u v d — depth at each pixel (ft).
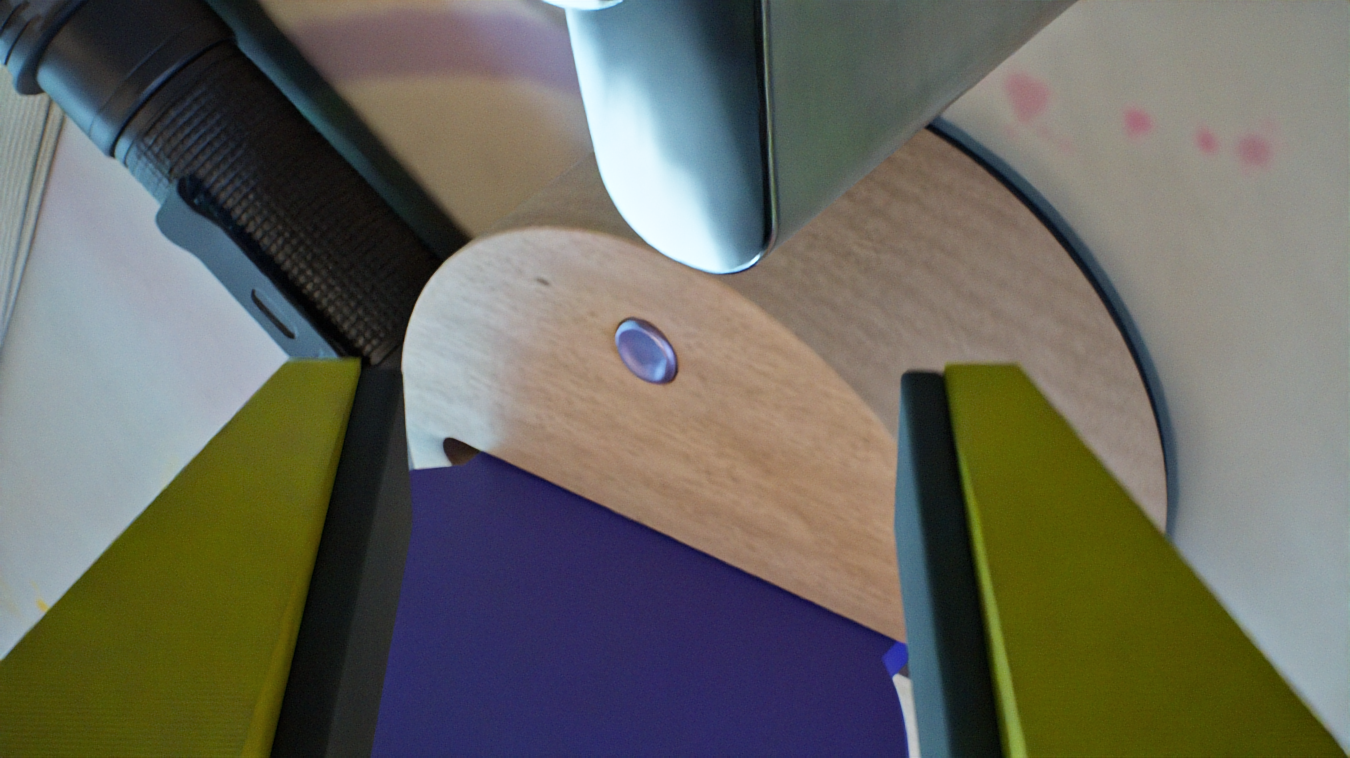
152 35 1.340
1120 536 0.339
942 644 0.329
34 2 1.333
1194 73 1.018
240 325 1.572
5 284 1.712
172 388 1.667
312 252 1.339
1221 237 1.055
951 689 0.320
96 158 1.575
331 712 0.317
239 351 1.589
